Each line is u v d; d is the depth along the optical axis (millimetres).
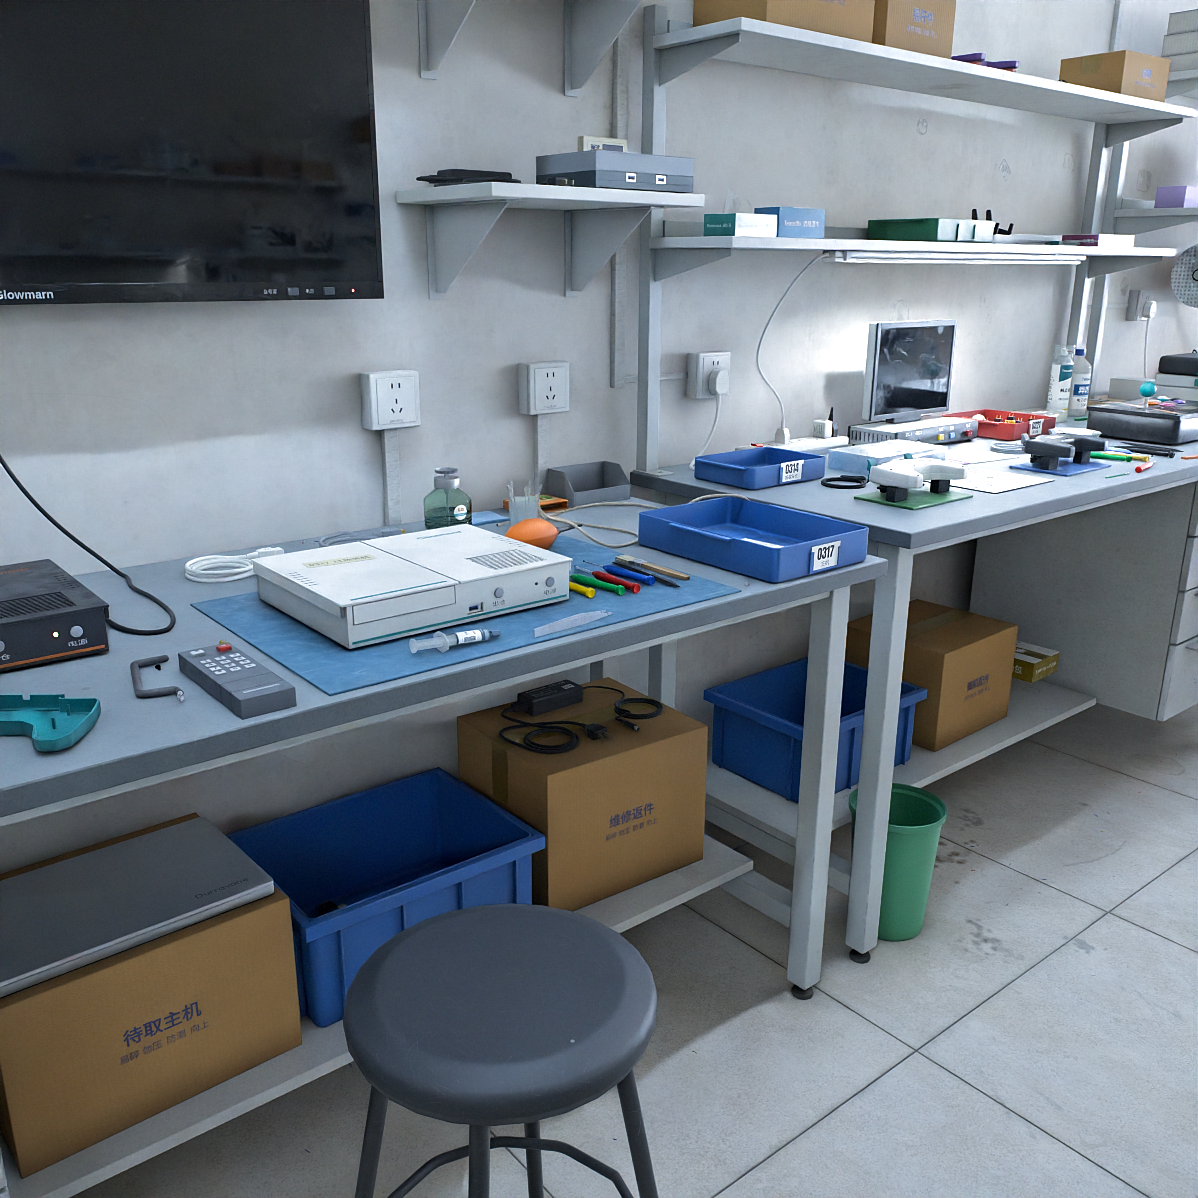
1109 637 2556
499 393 1869
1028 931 1996
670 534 1593
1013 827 2365
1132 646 2517
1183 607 2416
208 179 1407
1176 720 2929
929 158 2447
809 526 1643
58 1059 1215
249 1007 1366
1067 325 2983
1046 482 1992
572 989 1036
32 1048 1193
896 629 1716
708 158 2041
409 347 1741
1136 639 2507
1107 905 2078
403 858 1822
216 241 1432
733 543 1497
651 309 1976
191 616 1312
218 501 1603
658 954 1923
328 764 1825
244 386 1587
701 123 2011
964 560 2930
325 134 1489
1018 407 2923
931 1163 1479
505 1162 1476
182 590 1415
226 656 1122
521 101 1765
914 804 2016
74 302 1341
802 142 2186
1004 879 2165
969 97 2361
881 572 1582
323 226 1517
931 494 1862
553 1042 965
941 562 2861
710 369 2121
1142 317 3165
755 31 1711
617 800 1727
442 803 1825
